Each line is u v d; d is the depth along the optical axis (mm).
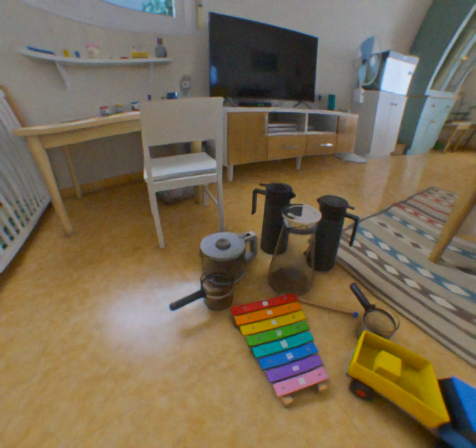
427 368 369
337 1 1634
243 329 538
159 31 1175
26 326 528
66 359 457
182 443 338
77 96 1129
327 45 1782
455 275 690
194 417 373
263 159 1517
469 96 3439
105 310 600
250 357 498
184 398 405
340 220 670
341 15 1709
